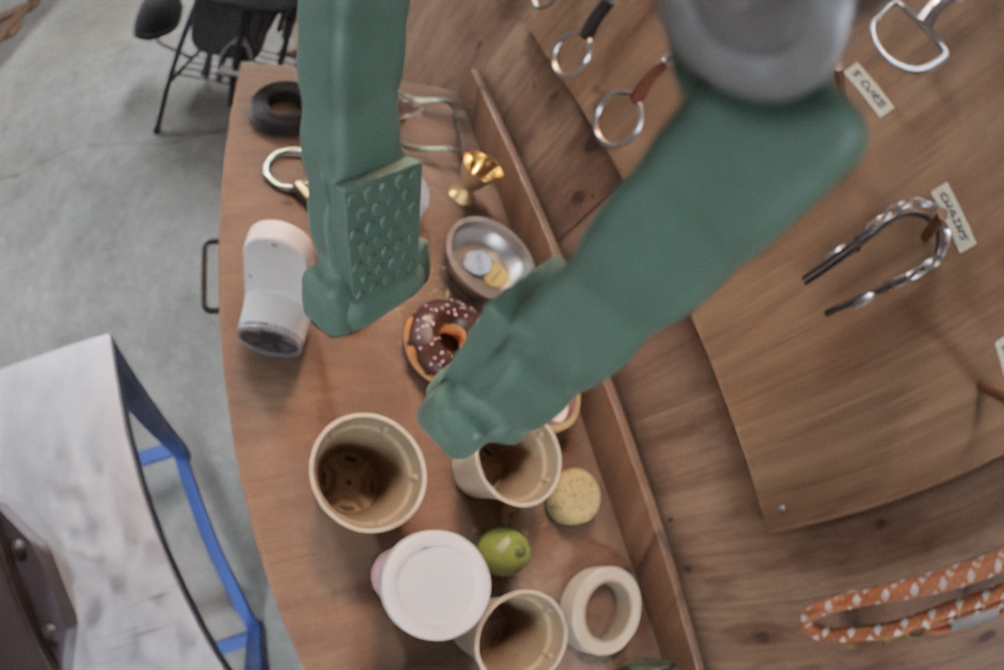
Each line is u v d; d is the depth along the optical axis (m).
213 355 1.068
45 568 0.183
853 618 0.279
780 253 0.341
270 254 0.286
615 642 0.411
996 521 0.165
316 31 0.058
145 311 0.972
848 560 0.298
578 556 0.467
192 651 0.276
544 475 0.410
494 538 0.373
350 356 0.423
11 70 0.589
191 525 0.846
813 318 0.322
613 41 0.451
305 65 0.064
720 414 0.428
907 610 0.228
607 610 0.454
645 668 0.396
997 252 0.166
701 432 0.448
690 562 0.460
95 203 0.930
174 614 0.286
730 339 0.394
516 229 0.630
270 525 0.312
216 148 1.300
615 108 0.469
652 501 0.486
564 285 0.059
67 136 0.871
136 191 1.048
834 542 0.314
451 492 0.422
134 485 0.321
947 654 0.166
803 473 0.333
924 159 0.209
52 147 0.816
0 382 0.227
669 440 0.484
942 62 0.144
